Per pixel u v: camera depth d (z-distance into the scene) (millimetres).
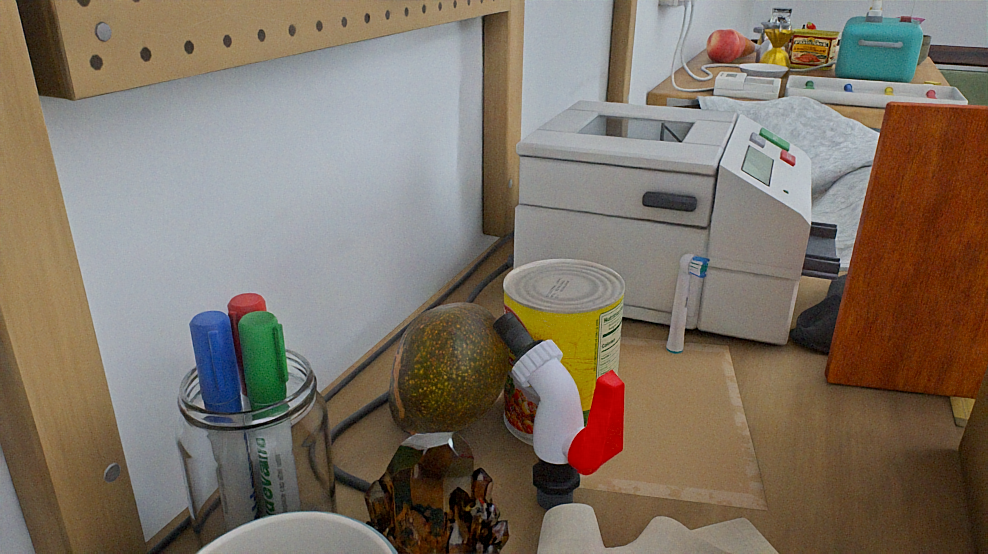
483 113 758
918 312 511
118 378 390
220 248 443
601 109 718
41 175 298
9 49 278
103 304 373
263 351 331
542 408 398
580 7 996
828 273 595
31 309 305
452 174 721
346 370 558
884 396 533
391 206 622
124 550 375
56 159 336
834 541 404
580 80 1055
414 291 689
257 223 470
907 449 478
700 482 446
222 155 431
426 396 437
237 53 380
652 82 1517
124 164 370
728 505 428
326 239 543
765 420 505
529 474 452
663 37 1540
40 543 351
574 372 449
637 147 587
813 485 445
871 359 531
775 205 545
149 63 331
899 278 504
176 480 443
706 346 595
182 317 424
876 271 505
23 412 312
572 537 359
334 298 567
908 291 506
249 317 334
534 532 408
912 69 1496
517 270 485
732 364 570
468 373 430
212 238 435
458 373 429
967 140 461
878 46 1475
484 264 740
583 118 682
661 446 477
